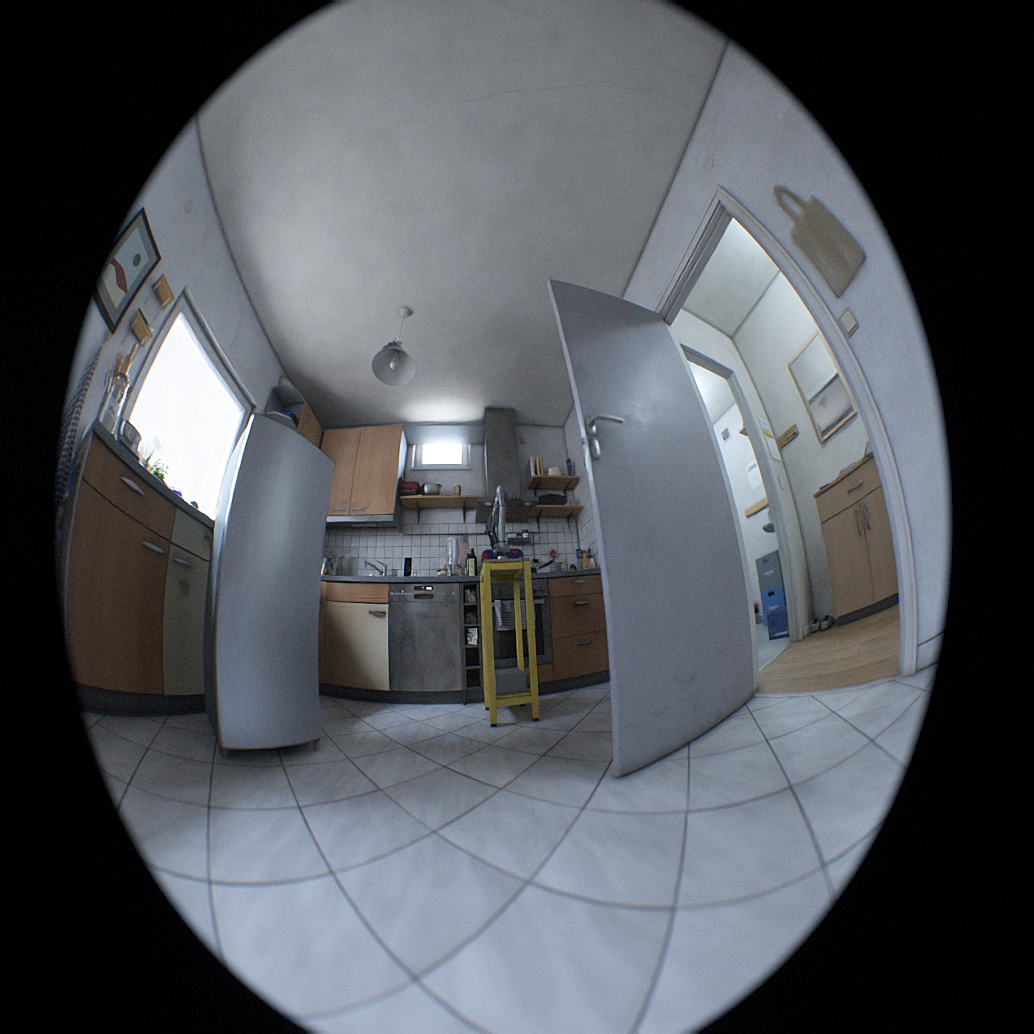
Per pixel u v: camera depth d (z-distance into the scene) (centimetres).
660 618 85.3
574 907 26.2
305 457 103.1
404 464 295.4
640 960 11.1
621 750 71.0
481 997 9.7
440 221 134.5
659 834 38.2
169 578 55.1
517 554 290.4
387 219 124.9
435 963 15.0
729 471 306.4
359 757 89.3
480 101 67.9
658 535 94.3
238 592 66.7
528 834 50.8
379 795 65.0
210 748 44.7
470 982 12.3
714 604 90.3
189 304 67.1
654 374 121.5
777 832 17.1
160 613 46.7
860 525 66.3
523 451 328.8
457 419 322.7
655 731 73.7
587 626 223.0
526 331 223.2
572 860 39.1
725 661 84.0
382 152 84.5
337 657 185.3
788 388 139.2
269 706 67.7
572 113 72.4
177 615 57.9
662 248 127.5
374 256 145.8
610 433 103.8
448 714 168.1
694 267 108.7
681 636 84.5
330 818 46.2
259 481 80.3
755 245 105.3
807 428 124.8
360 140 72.6
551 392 292.7
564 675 209.0
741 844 21.8
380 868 34.7
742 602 93.0
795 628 116.1
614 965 12.0
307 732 80.5
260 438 81.4
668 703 77.0
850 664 40.3
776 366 148.1
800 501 139.5
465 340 227.4
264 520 81.1
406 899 27.9
